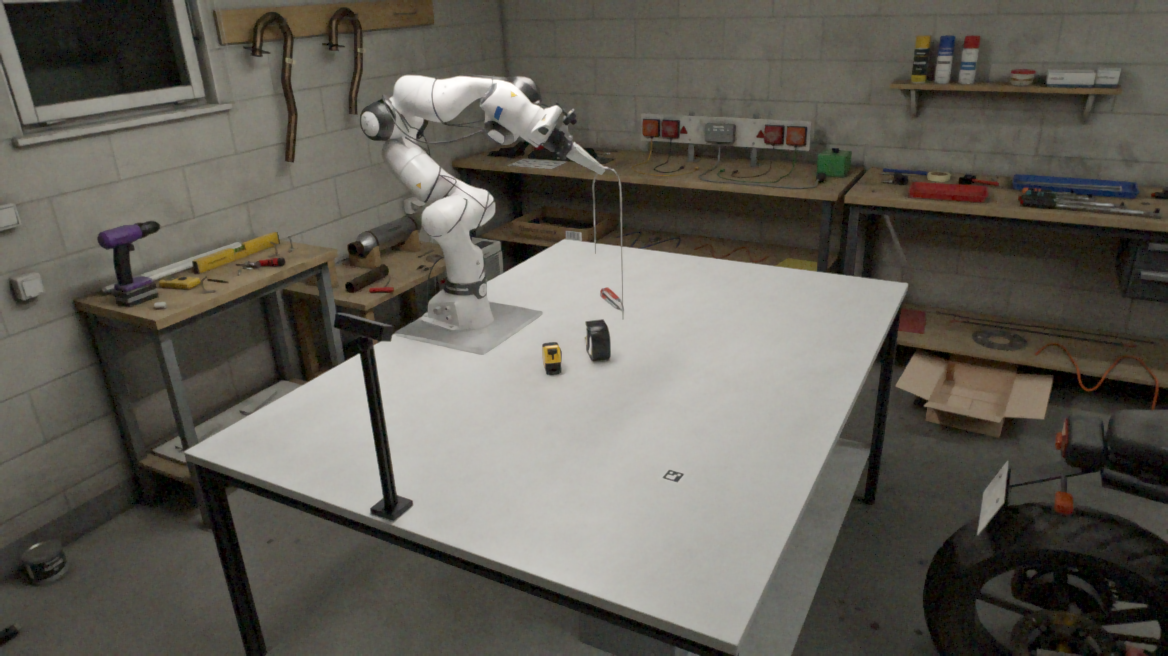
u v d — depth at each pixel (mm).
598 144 4657
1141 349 3547
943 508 2909
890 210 3482
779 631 2086
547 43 4574
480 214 2286
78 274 2762
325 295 3244
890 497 2980
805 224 4250
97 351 2865
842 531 2809
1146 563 1728
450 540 1491
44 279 2666
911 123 3824
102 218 2803
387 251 3971
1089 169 3550
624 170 4101
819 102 3988
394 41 3916
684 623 1280
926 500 2956
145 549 2846
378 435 1506
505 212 5012
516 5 4578
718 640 1249
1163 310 3615
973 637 2023
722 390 1993
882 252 4113
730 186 3740
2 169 2503
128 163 2852
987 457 3201
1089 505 2896
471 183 4652
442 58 4249
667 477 1655
